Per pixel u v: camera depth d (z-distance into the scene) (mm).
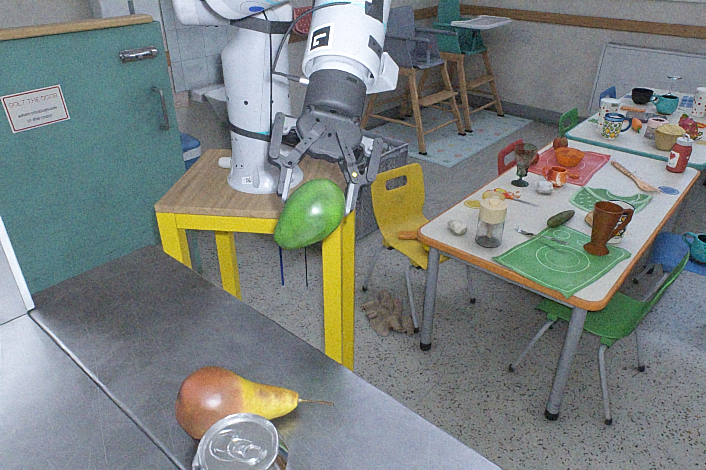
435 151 3658
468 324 2057
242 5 685
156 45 1831
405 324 2045
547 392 1759
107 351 611
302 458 489
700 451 1570
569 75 3982
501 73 4326
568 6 3808
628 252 1585
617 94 3700
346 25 630
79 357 602
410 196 2155
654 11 3483
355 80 634
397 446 501
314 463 485
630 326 1600
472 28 3770
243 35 929
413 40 3413
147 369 586
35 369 586
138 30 1765
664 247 2030
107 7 2231
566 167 2150
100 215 1869
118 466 482
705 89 2683
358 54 627
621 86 3665
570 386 1784
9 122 1552
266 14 903
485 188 1974
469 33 4174
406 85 4056
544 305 1707
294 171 1081
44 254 1758
